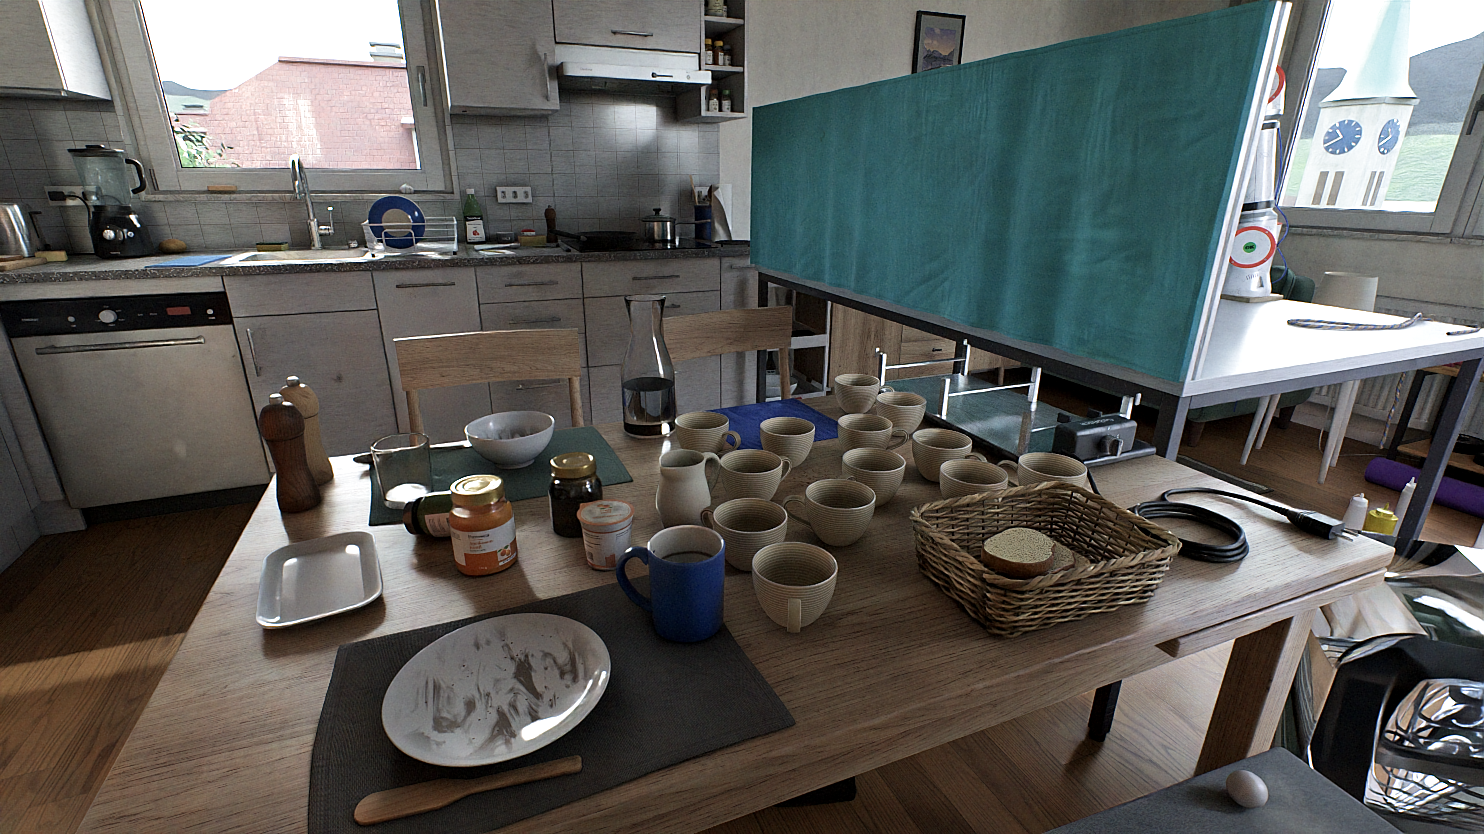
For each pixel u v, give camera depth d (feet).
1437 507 8.718
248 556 2.783
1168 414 4.205
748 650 2.250
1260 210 6.235
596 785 1.740
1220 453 10.395
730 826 4.371
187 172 8.685
